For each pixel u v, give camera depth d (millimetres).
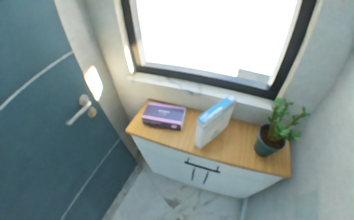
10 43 222
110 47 702
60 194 510
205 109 805
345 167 273
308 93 499
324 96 468
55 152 473
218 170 733
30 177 361
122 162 994
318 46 360
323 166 382
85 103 572
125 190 1130
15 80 272
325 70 400
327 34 316
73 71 476
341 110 351
